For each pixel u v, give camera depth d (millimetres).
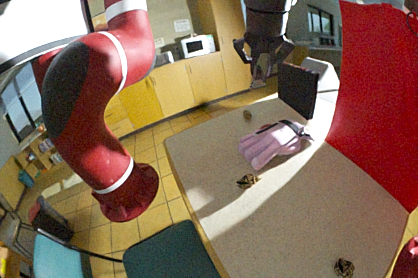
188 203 306
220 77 2295
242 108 620
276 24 171
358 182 222
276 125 409
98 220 1016
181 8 1877
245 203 280
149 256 431
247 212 262
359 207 178
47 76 100
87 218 1030
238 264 183
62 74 111
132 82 269
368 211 159
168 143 512
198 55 2093
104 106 206
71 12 129
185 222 551
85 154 192
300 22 2830
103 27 1510
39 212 556
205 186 336
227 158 398
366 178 217
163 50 2187
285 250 181
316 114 479
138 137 2149
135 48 219
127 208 298
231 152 414
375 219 136
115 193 270
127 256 426
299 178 292
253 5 153
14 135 1245
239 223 247
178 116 2433
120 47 182
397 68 84
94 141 202
